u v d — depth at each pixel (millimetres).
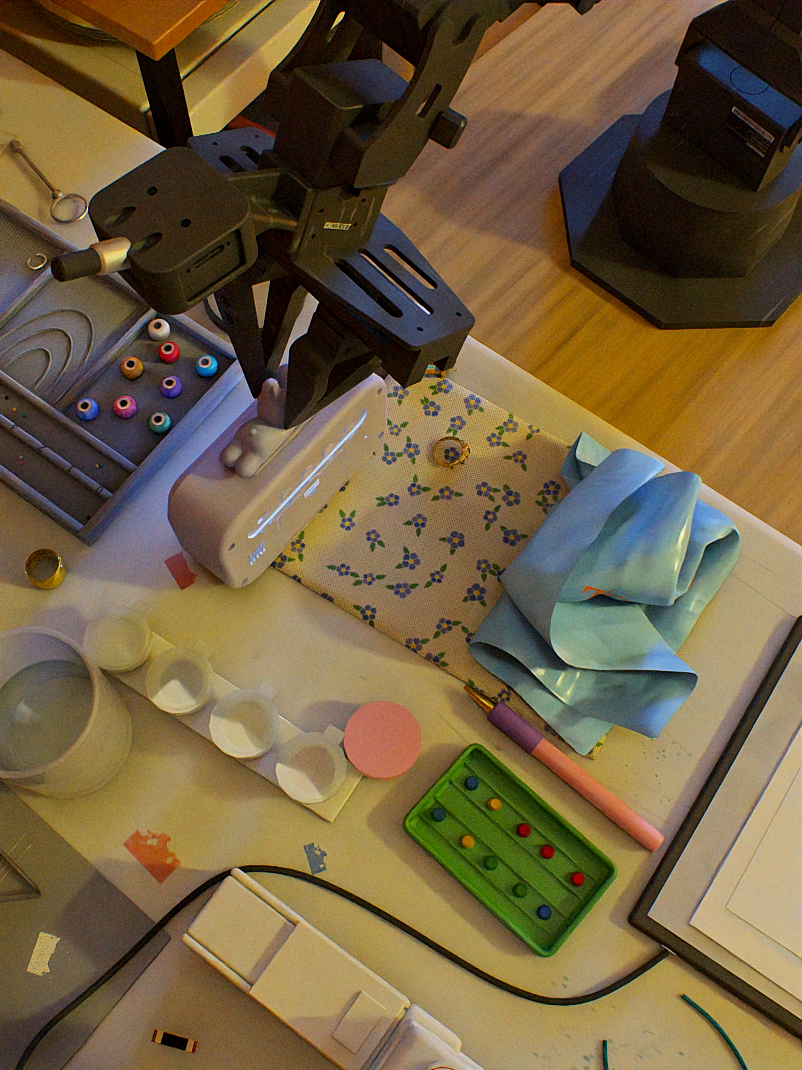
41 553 580
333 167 383
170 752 545
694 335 752
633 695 542
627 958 508
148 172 365
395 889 520
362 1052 454
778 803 531
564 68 855
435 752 547
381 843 529
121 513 598
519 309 758
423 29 351
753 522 604
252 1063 487
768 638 575
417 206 794
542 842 527
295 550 590
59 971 500
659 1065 489
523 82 847
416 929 513
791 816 529
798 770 538
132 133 713
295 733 547
